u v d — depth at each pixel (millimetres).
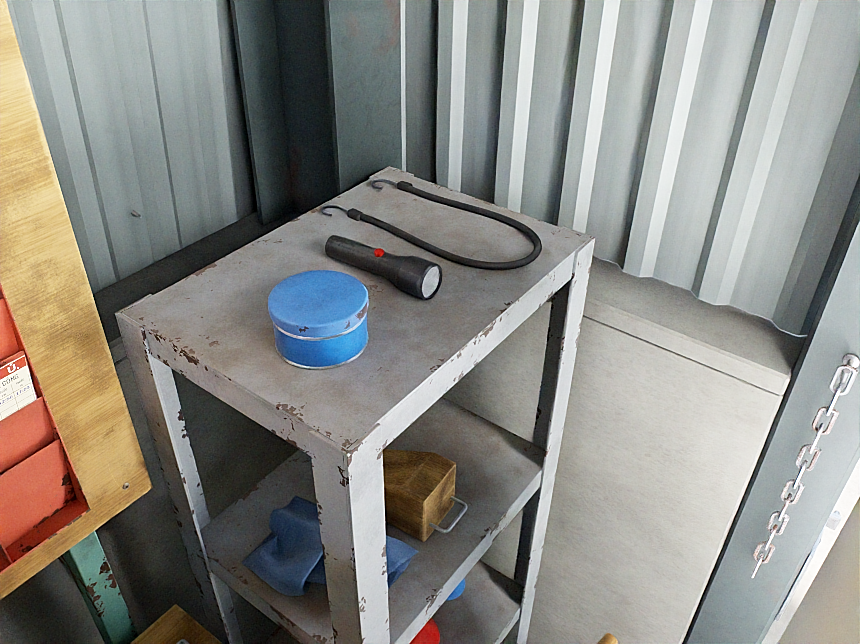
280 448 1457
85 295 806
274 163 1262
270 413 746
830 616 447
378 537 803
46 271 757
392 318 851
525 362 1288
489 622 1438
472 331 834
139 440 1143
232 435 1322
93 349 841
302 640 1012
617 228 1182
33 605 1087
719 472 1144
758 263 1065
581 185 1170
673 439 1169
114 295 1124
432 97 1279
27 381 736
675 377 1110
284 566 1029
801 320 1051
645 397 1163
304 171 1275
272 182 1275
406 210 1058
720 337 1061
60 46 927
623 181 1135
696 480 1180
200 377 806
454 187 1337
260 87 1175
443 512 1136
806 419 1009
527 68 1135
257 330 830
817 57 892
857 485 2350
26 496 805
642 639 1459
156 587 1305
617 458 1264
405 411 756
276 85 1198
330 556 810
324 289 790
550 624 1630
